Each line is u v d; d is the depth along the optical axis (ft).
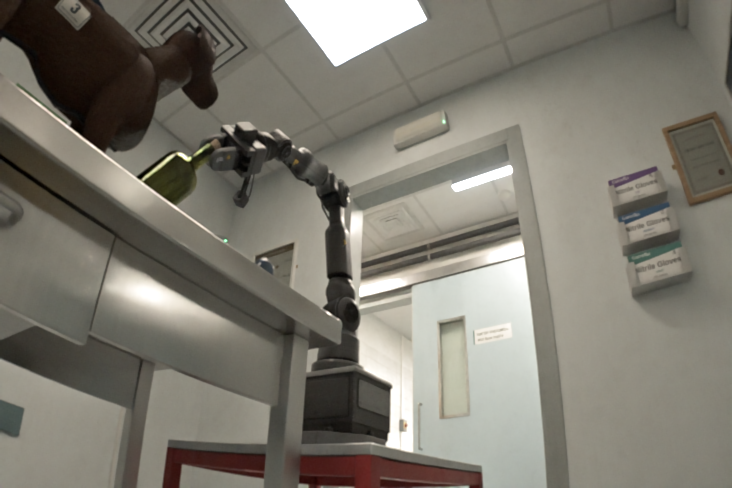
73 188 1.276
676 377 4.293
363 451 1.982
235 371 1.916
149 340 1.554
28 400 5.356
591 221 5.683
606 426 4.541
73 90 2.054
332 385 3.011
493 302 10.410
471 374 9.956
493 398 9.427
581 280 5.446
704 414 3.943
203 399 8.429
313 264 8.276
